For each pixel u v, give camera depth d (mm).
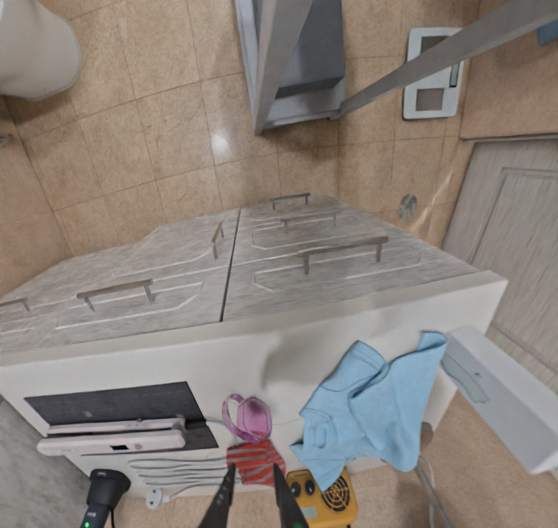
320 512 322
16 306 527
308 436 305
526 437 154
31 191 793
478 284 221
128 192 892
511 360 191
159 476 372
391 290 245
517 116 605
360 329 232
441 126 830
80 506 350
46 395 258
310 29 507
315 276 311
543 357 624
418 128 834
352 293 261
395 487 381
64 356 235
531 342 660
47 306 485
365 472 416
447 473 376
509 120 633
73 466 355
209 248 497
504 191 747
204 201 937
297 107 674
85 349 241
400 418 280
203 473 363
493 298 228
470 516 315
